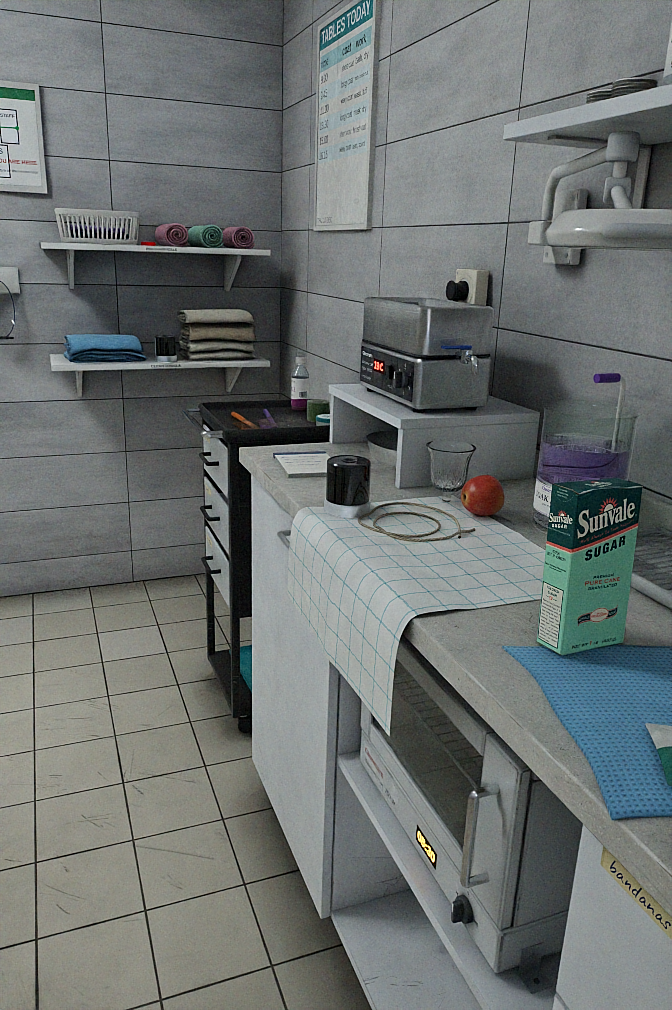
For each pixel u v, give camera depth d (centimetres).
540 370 142.5
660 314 114.0
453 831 98.3
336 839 135.8
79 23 239.4
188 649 253.8
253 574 167.1
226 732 211.1
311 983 139.7
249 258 280.2
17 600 284.0
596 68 122.2
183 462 295.0
